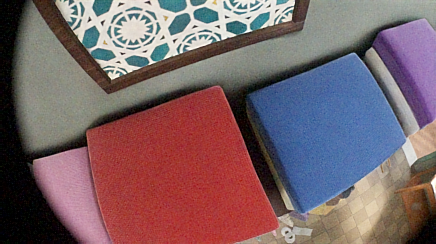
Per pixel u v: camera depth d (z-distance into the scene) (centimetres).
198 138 37.5
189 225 29.2
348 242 186.0
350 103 48.0
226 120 39.1
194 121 39.1
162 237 27.5
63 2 17.8
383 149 41.8
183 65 37.2
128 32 27.6
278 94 49.6
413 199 187.7
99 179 32.1
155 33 30.1
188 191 32.6
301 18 38.4
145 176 33.5
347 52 64.5
